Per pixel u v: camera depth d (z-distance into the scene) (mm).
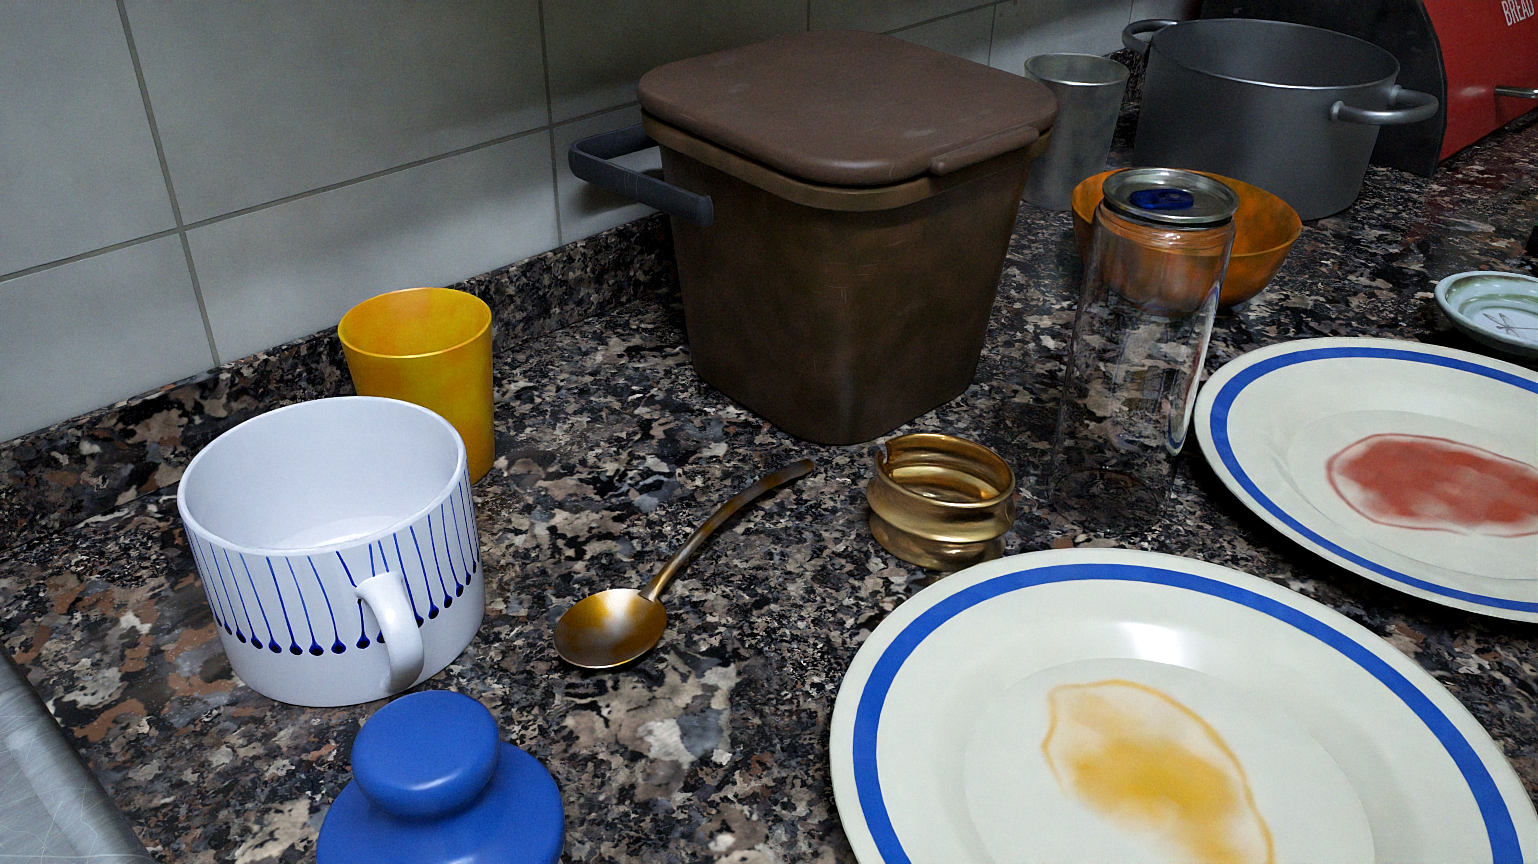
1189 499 597
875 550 558
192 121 528
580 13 647
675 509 580
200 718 465
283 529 526
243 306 579
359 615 448
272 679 464
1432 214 899
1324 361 677
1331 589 543
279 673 460
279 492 517
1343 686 471
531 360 693
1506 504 592
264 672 463
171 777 441
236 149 546
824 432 620
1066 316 752
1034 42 959
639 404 657
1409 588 513
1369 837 426
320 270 600
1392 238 861
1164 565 522
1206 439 604
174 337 561
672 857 417
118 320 540
